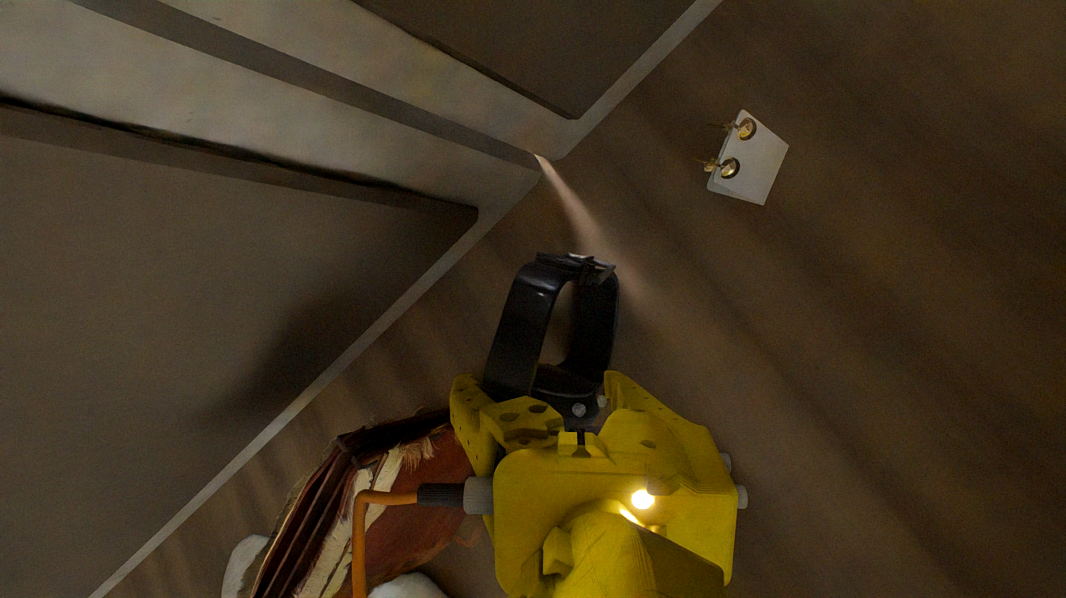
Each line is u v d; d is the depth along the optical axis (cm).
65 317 19.4
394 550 26.7
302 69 18.3
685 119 26.4
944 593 21.7
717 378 25.6
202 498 44.8
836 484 23.3
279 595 22.9
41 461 26.3
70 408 24.0
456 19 17.3
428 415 24.8
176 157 16.6
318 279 25.2
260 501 42.3
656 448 16.0
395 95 20.2
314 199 20.6
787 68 24.2
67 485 29.5
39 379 21.5
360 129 20.4
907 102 22.1
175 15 15.4
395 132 21.6
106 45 14.1
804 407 23.8
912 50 22.1
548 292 22.0
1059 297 20.1
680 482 15.5
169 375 25.6
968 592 21.4
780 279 24.3
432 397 34.1
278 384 32.2
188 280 20.9
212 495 45.3
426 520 27.5
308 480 22.2
